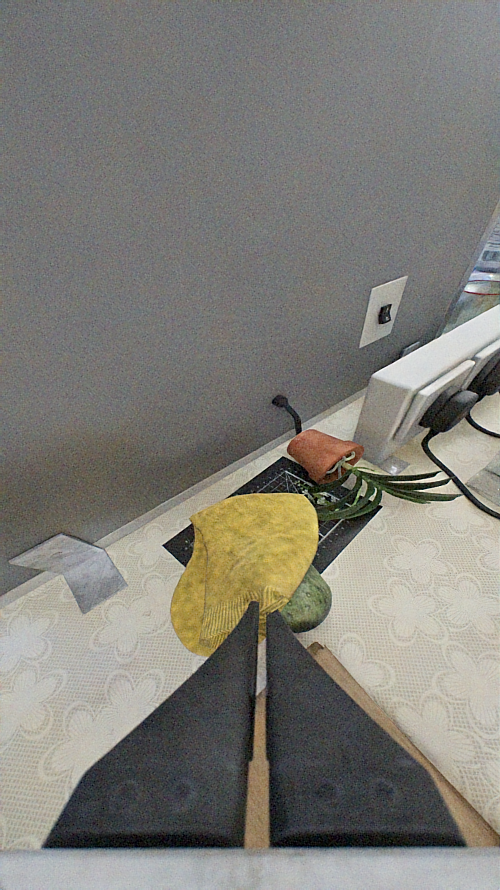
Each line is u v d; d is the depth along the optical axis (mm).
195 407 243
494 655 211
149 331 176
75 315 147
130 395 197
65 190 117
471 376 297
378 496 273
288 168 163
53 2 89
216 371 231
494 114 233
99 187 122
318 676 95
